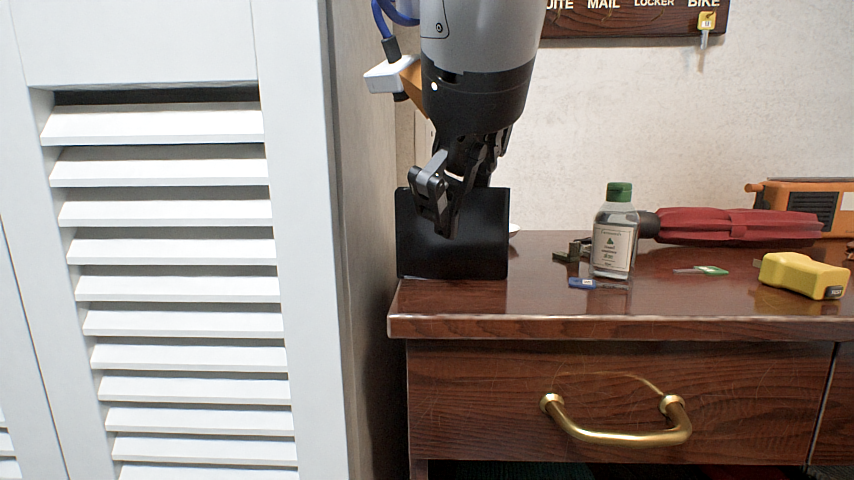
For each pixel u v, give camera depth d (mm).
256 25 242
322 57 248
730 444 312
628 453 317
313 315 284
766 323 275
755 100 577
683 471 526
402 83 276
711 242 480
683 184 609
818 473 499
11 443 329
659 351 296
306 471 316
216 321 295
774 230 463
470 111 232
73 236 290
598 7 543
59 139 265
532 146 605
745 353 294
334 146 279
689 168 603
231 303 300
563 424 282
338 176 284
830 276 298
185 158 274
